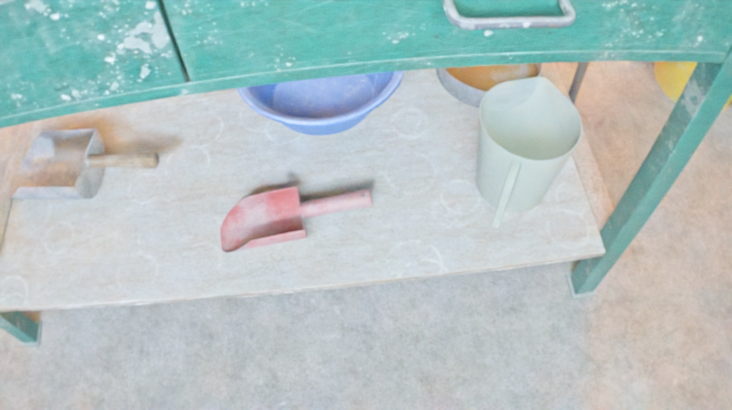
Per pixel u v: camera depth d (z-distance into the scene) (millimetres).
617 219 795
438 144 961
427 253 852
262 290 826
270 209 887
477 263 840
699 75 535
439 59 466
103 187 934
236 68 445
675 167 647
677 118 596
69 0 356
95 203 916
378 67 468
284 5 397
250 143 974
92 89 439
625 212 766
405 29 430
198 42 416
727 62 481
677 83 1204
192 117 1012
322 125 869
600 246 848
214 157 960
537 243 855
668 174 660
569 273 1016
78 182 858
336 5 403
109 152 976
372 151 957
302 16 408
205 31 407
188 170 947
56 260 857
